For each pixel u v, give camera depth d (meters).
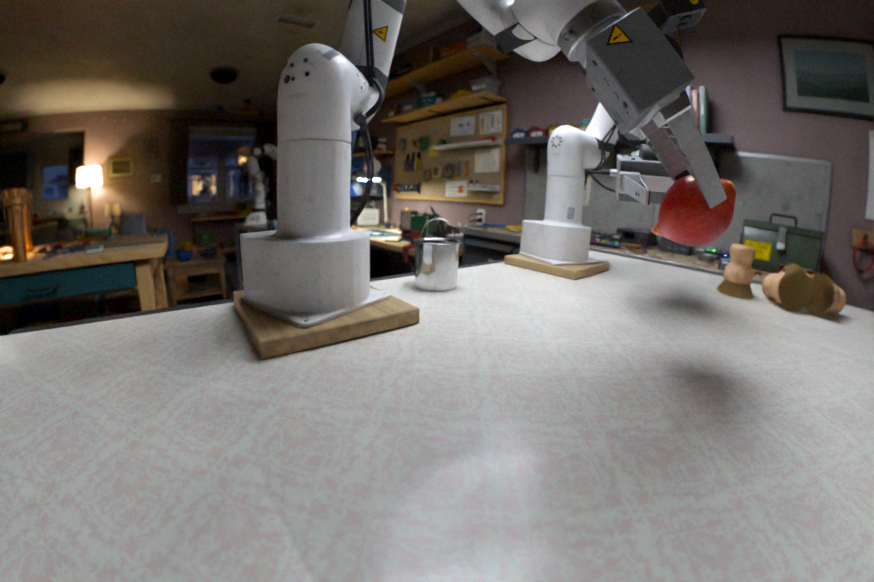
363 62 0.395
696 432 0.175
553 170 0.647
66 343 0.228
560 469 0.160
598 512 0.128
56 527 0.072
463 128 2.273
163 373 0.219
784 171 0.916
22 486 0.079
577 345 0.320
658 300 0.478
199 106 4.057
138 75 2.528
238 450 0.159
